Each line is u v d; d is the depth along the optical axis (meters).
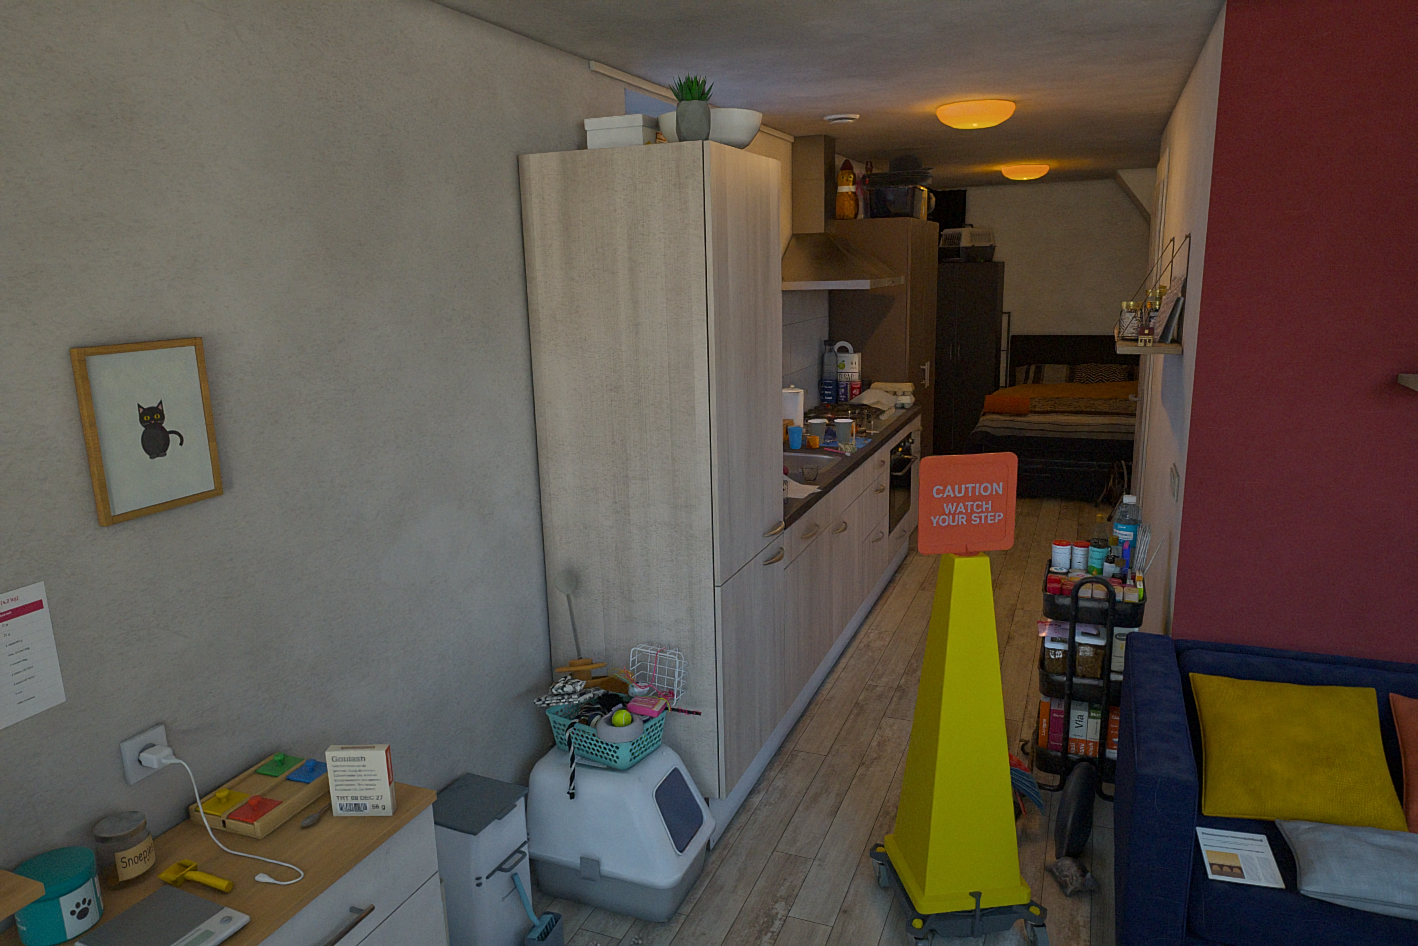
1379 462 2.563
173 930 1.459
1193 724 2.594
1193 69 3.400
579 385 2.762
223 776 1.883
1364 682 2.453
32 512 1.512
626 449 2.748
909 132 4.920
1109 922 2.587
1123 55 3.158
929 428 6.603
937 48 2.978
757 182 2.814
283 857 1.667
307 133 1.982
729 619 2.817
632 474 2.758
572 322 2.726
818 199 4.985
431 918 1.892
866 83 3.533
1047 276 8.688
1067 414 7.308
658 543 2.775
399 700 2.359
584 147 3.027
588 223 2.640
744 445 2.847
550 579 2.949
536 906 2.715
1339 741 2.287
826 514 3.789
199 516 1.796
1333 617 2.685
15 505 1.487
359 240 2.138
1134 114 4.498
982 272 8.298
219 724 1.867
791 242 5.015
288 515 1.996
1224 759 2.333
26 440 1.496
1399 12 2.345
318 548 2.080
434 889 1.895
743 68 3.203
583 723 2.740
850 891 2.743
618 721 2.604
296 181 1.963
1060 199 8.511
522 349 2.770
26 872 1.477
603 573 2.870
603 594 2.886
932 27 2.707
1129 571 3.064
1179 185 3.714
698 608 2.771
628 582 2.843
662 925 2.622
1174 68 3.404
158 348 1.679
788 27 2.663
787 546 3.320
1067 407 7.424
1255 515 2.705
